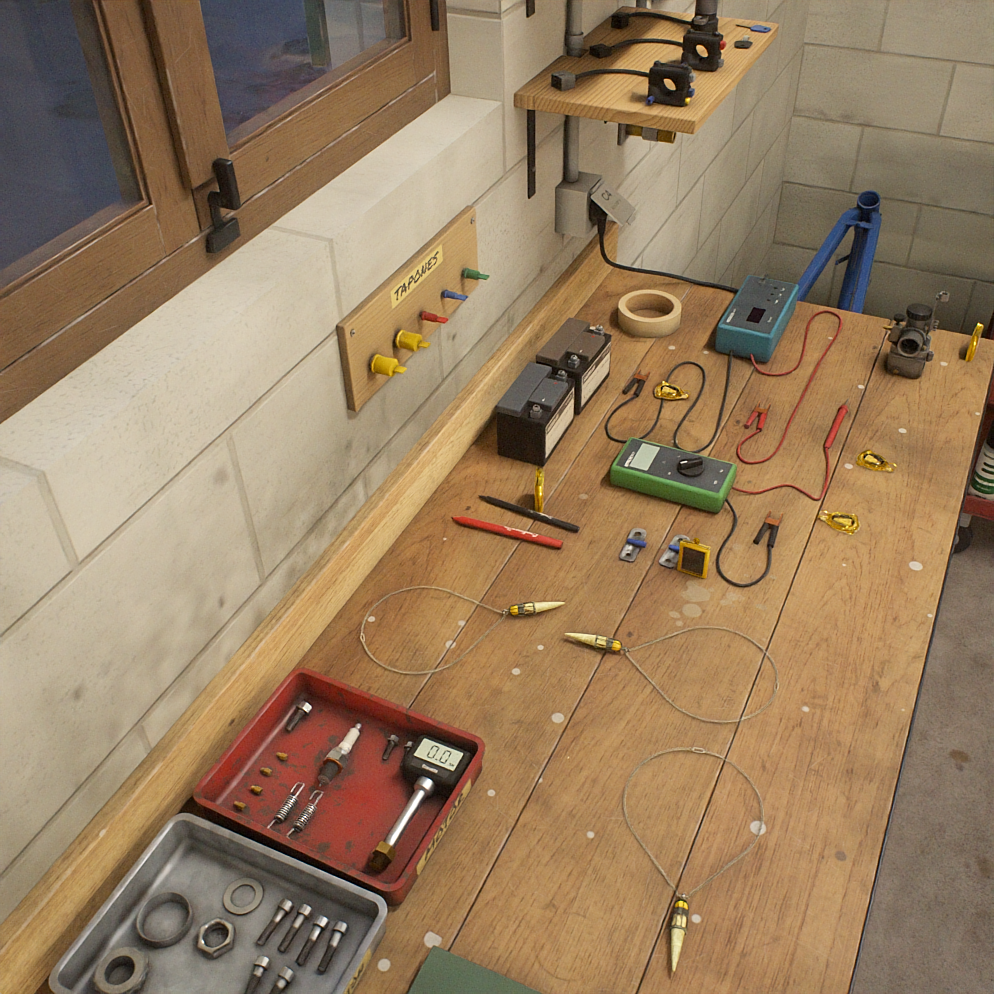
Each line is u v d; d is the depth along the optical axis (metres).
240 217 1.041
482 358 1.493
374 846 1.018
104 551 0.882
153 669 0.986
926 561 1.295
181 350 0.917
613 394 1.575
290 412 1.082
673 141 1.741
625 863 1.001
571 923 0.958
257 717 1.091
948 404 1.535
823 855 1.002
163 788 1.017
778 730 1.112
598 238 1.776
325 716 1.136
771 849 1.009
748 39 1.489
